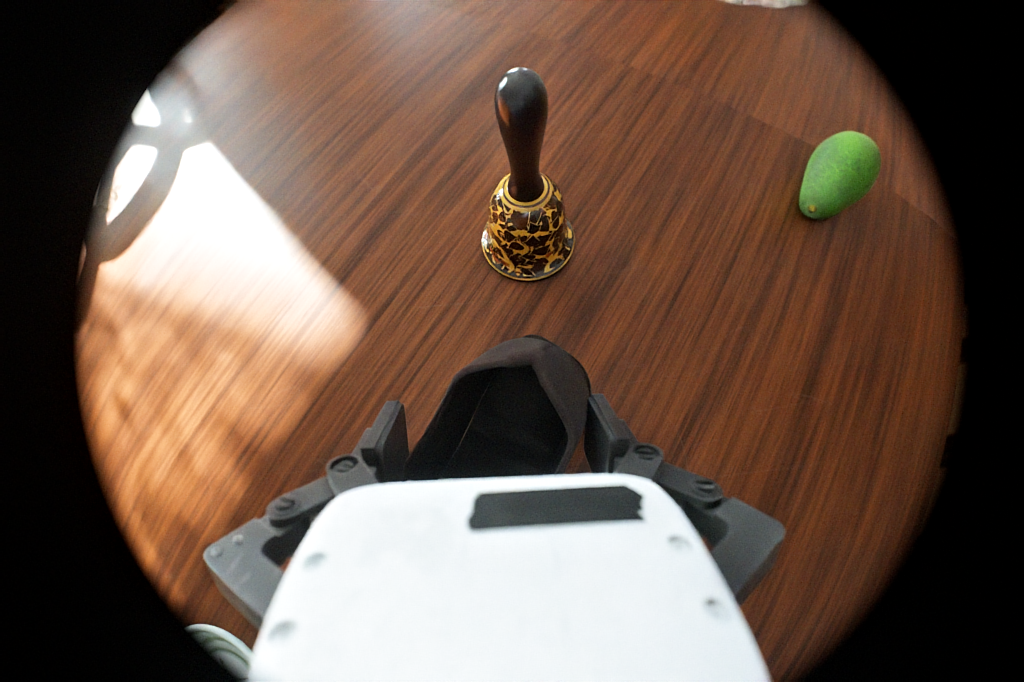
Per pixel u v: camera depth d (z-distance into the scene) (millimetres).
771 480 249
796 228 311
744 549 100
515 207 251
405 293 305
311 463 265
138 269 329
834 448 252
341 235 326
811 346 277
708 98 363
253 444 271
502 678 54
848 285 292
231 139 376
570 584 73
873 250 302
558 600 69
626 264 305
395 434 155
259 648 59
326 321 300
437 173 343
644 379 275
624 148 344
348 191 341
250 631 228
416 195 336
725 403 267
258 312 306
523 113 183
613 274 303
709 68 378
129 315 312
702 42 393
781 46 392
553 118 359
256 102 393
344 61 406
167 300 315
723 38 396
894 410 258
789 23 410
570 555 80
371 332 296
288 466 265
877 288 290
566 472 257
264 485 261
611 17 411
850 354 274
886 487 240
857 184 273
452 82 382
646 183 330
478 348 288
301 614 66
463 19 420
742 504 117
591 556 80
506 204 253
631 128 351
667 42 393
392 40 413
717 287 296
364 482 119
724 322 286
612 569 77
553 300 298
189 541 248
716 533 115
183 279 321
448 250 316
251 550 98
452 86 380
